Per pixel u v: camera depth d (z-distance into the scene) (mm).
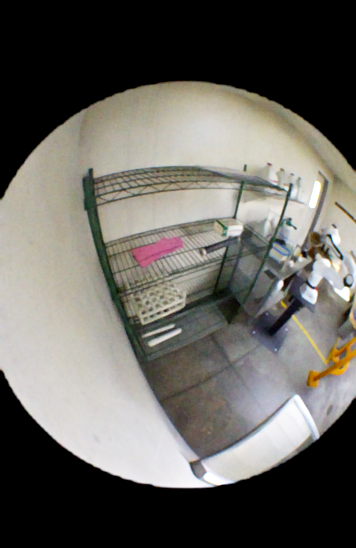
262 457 310
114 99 209
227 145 775
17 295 80
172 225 1103
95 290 604
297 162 1074
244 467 274
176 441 564
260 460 292
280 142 822
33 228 127
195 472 227
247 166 969
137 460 106
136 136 536
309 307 1140
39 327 110
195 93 341
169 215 1033
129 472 53
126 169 671
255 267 2201
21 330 73
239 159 897
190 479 133
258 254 1351
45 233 174
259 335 1792
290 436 375
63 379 112
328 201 2140
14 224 72
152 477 69
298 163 1089
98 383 214
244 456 351
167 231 1120
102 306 659
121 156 596
